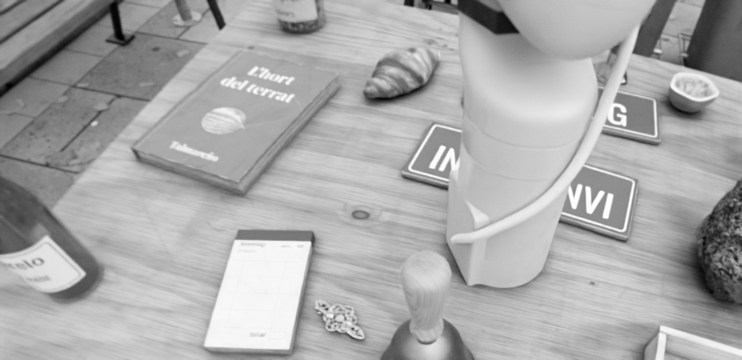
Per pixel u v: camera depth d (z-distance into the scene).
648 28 1.693
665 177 0.574
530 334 0.455
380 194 0.522
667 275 0.502
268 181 0.520
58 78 1.701
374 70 0.585
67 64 1.745
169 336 0.423
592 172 0.555
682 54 1.908
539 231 0.412
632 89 0.658
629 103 0.628
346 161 0.542
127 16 1.930
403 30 0.684
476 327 0.454
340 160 0.543
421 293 0.288
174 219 0.486
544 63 0.310
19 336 0.409
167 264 0.459
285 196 0.511
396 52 0.585
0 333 0.408
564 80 0.312
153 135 0.516
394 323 0.449
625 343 0.459
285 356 0.424
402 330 0.371
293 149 0.546
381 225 0.502
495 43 0.305
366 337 0.440
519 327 0.458
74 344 0.410
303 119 0.565
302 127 0.564
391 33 0.678
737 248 0.426
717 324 0.479
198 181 0.513
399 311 0.455
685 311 0.483
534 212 0.370
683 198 0.560
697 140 0.617
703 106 0.620
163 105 0.571
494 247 0.425
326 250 0.481
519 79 0.307
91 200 0.490
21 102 1.622
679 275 0.504
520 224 0.396
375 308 0.455
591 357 0.449
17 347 0.404
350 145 0.556
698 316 0.481
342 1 0.715
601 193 0.539
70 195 0.491
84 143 1.545
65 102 1.642
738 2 1.554
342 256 0.479
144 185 0.505
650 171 0.577
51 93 1.657
